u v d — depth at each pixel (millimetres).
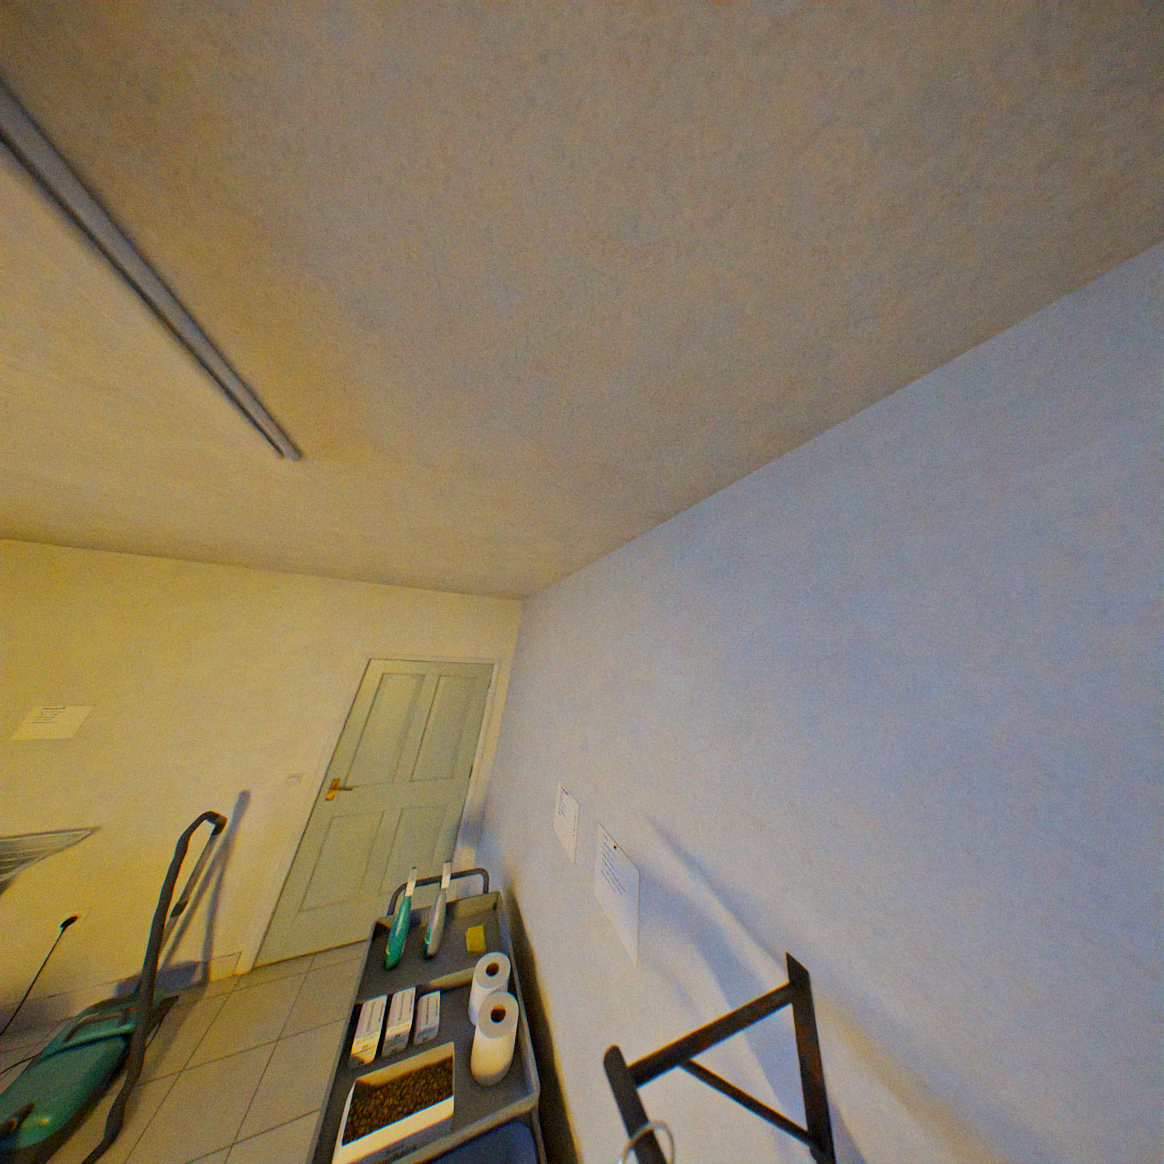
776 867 439
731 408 504
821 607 472
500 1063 748
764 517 612
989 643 316
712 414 519
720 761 563
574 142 250
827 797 406
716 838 532
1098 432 289
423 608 2410
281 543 1435
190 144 263
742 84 220
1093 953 234
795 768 449
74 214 294
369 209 297
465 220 300
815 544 505
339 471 773
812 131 238
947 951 292
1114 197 260
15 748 1477
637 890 662
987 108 223
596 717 1023
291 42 215
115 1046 1113
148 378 518
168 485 911
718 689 607
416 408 547
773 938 421
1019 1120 243
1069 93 216
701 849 553
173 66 227
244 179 282
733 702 569
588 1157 606
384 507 969
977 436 363
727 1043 439
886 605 401
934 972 296
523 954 1067
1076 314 319
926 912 309
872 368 422
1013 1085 248
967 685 322
